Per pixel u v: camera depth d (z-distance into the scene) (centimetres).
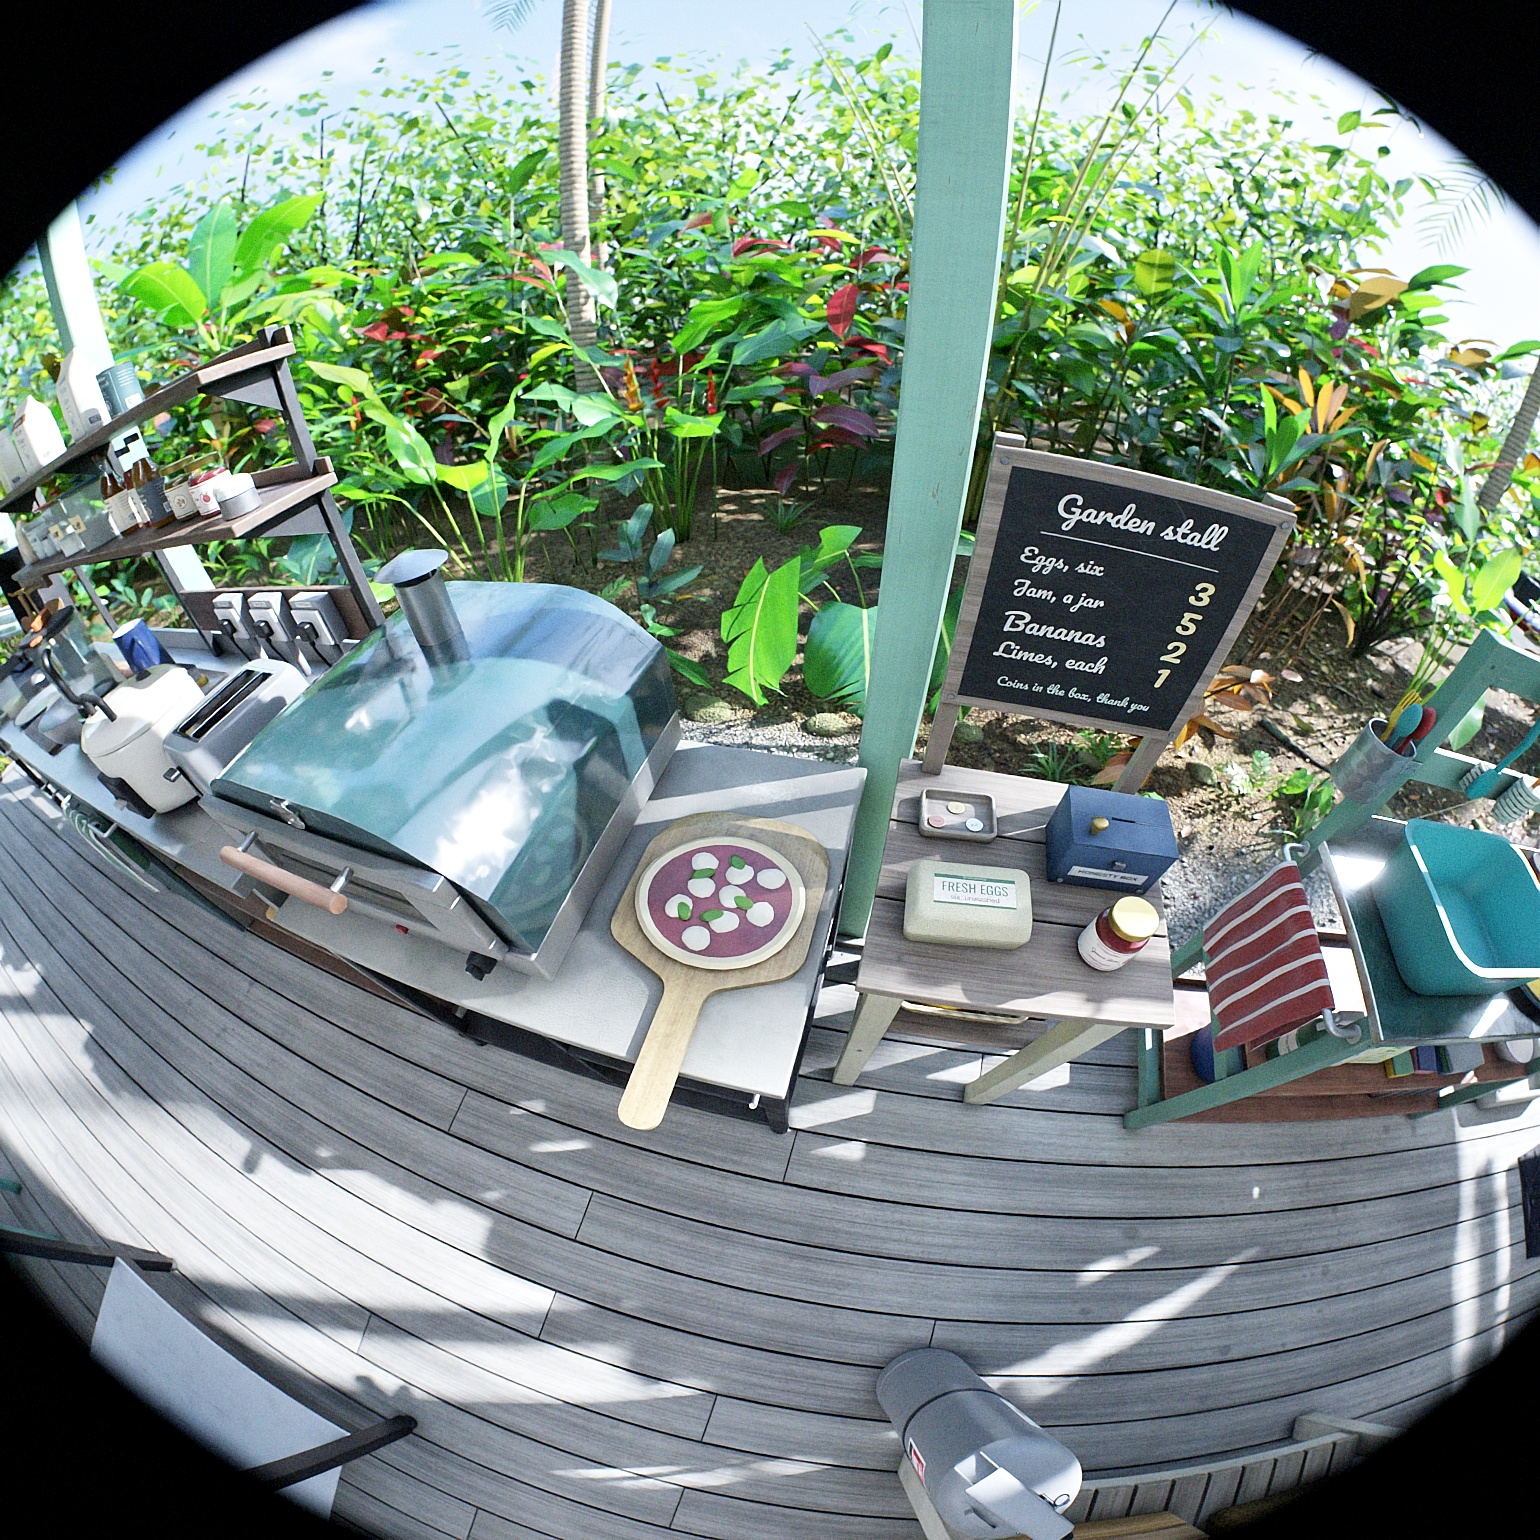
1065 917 74.1
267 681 73.1
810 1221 106.5
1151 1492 36.4
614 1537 42.5
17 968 117.8
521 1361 76.0
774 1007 69.8
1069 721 77.1
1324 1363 57.7
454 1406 63.9
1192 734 218.9
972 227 39.6
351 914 76.2
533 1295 88.9
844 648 194.8
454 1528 35.9
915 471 63.0
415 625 66.3
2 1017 100.9
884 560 73.7
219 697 72.0
